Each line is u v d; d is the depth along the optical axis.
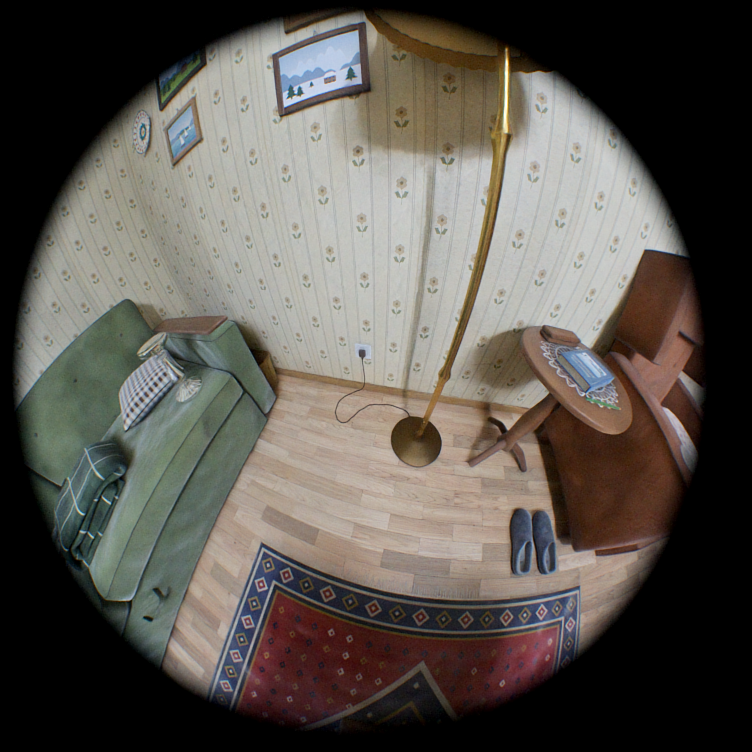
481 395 0.887
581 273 0.347
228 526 0.594
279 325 0.936
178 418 0.501
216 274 0.781
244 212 0.535
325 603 0.413
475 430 0.859
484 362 0.743
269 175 0.428
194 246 0.674
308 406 1.055
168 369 0.482
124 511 0.248
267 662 0.221
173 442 0.438
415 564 0.498
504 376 0.756
